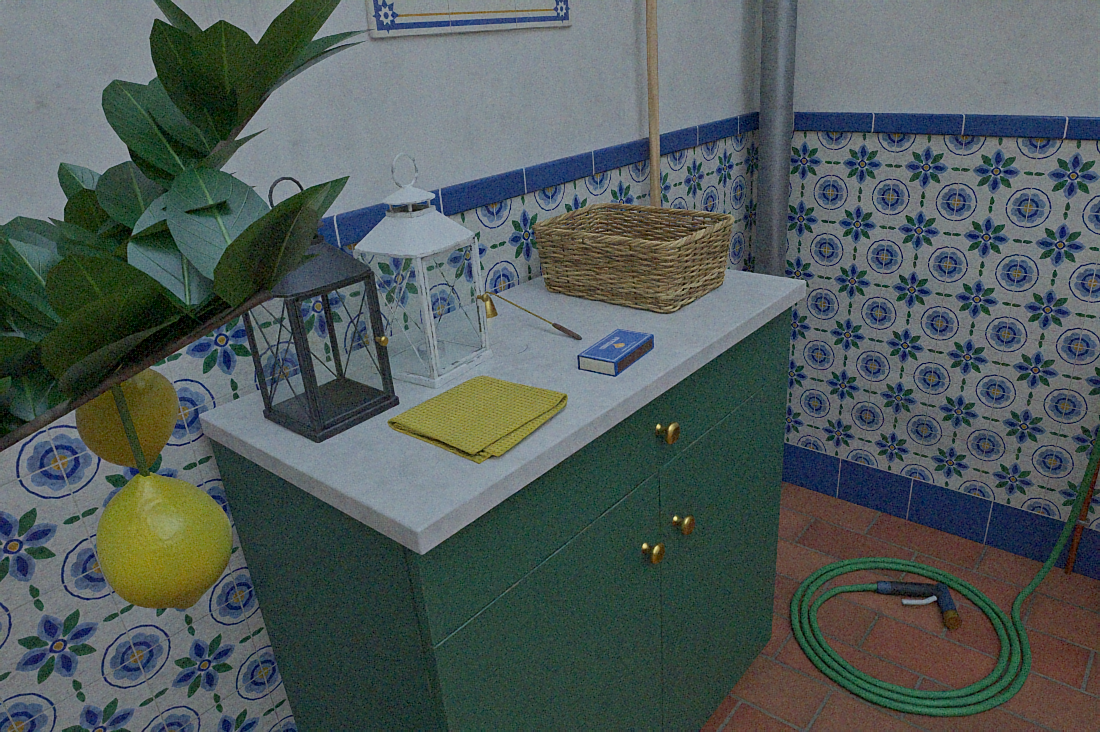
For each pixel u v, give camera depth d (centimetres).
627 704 116.3
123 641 96.7
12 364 32.0
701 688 138.4
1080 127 151.3
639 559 108.9
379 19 106.2
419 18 111.3
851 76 178.4
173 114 39.6
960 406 188.5
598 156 149.0
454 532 74.3
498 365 104.8
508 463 80.4
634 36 152.4
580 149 147.2
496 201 130.5
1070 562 182.1
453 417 88.6
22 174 78.4
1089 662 158.4
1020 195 163.5
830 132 185.4
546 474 87.2
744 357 121.4
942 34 163.0
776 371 132.8
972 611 175.2
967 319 180.1
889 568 190.3
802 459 224.3
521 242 138.6
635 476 102.9
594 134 149.5
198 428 98.7
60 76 79.0
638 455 102.3
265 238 29.1
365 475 80.2
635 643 113.8
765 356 127.7
